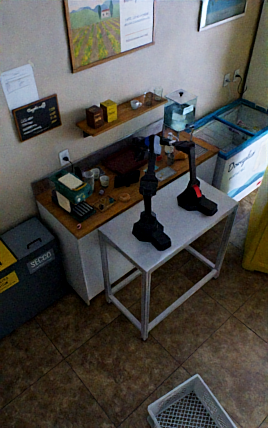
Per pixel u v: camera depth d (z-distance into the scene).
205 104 3.487
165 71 2.851
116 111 2.500
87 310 2.961
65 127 2.479
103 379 2.560
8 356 2.697
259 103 3.680
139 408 2.418
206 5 2.748
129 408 2.420
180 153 2.862
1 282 2.425
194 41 2.889
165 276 3.187
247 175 3.555
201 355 2.669
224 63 3.330
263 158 3.596
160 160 2.900
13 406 2.445
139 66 2.634
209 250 3.390
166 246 2.206
